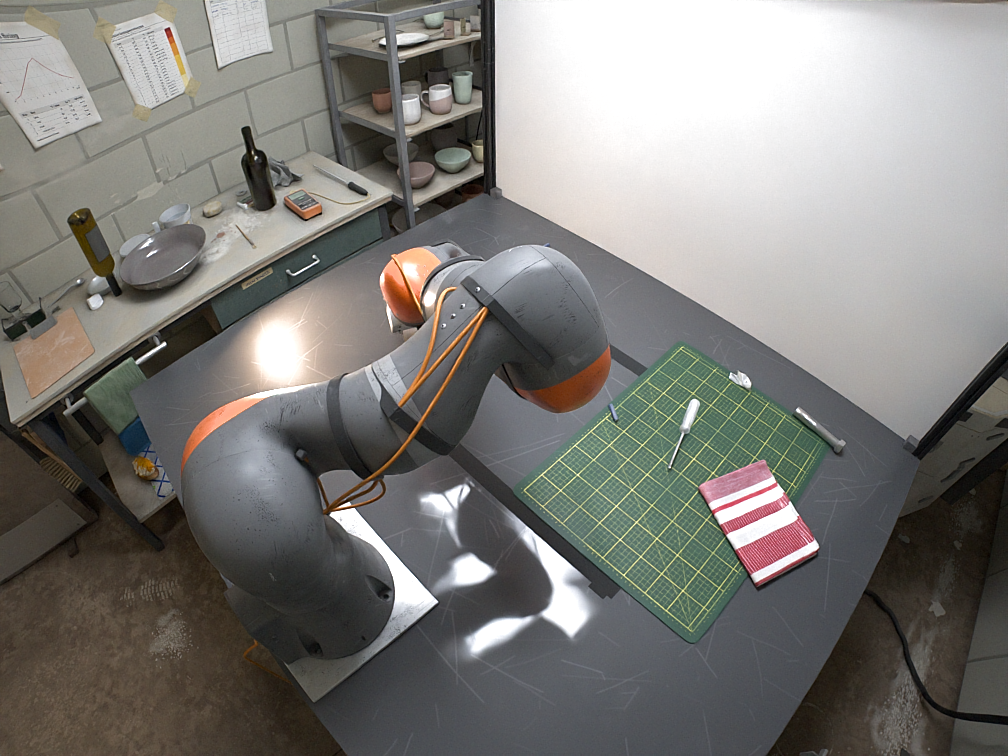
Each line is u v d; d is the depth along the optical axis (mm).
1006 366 798
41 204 1274
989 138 677
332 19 1672
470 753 713
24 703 1326
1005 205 704
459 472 1062
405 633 847
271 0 1462
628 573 915
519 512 1003
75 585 1596
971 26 630
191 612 1585
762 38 869
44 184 1253
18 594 1553
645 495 1020
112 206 1464
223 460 543
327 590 685
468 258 794
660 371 1233
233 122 1646
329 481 1045
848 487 1014
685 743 710
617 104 1230
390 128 1743
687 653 814
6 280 1294
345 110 1892
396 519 993
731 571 907
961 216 764
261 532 524
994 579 1532
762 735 705
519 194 1694
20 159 1174
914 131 754
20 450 1401
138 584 1631
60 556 1668
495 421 1145
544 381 624
